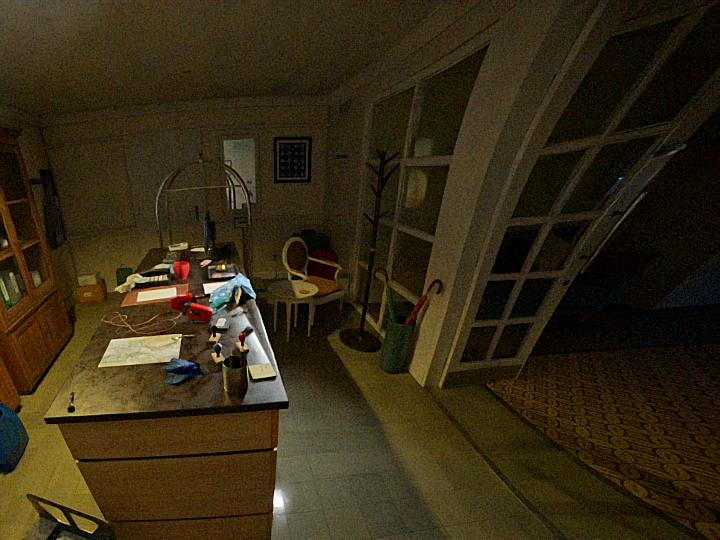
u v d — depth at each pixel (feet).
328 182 13.220
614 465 5.577
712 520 4.818
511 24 4.804
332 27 6.058
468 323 6.831
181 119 11.903
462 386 7.892
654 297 10.883
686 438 6.089
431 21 6.130
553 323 10.592
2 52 6.248
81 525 5.352
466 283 6.449
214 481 3.773
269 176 13.278
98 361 3.945
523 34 4.639
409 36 6.660
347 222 11.879
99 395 3.353
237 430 3.337
